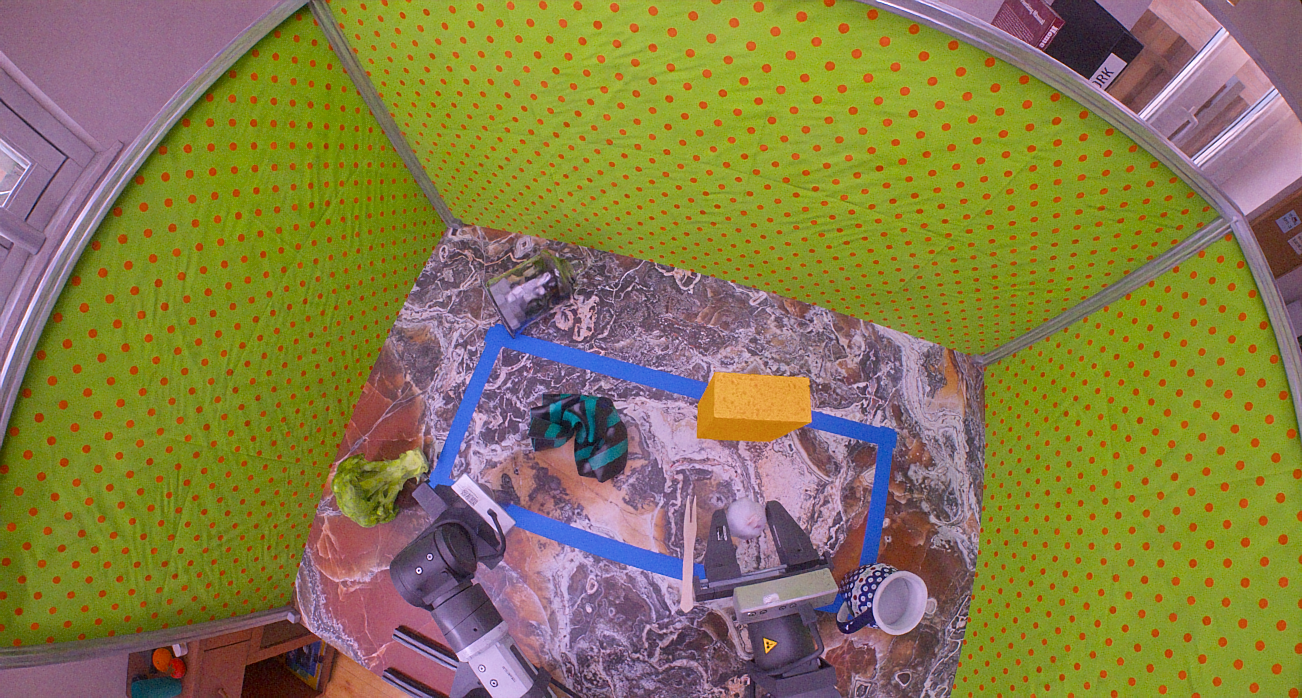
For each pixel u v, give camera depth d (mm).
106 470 227
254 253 402
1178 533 224
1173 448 261
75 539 178
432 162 652
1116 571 293
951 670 498
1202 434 223
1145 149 210
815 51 320
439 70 447
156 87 468
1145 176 241
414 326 747
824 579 290
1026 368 578
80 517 188
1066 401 467
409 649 529
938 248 501
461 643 283
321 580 561
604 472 592
